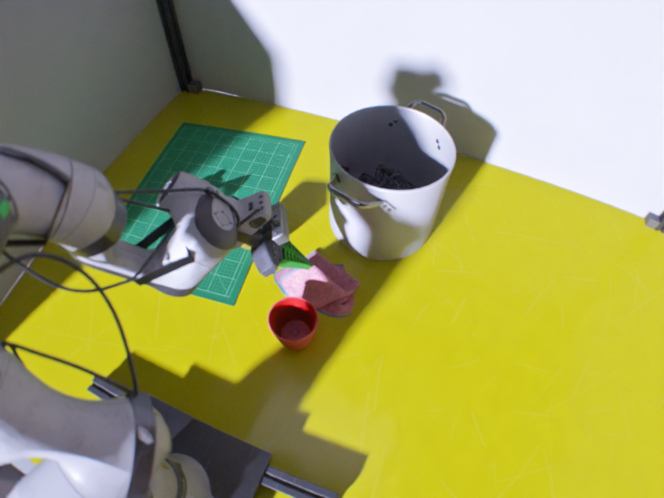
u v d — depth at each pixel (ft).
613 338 3.066
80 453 1.194
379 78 3.847
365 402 2.793
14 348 1.272
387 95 3.975
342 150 3.382
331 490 2.450
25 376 1.171
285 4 3.515
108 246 1.654
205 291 3.240
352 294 3.232
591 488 2.399
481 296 3.284
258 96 4.596
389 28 3.379
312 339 3.051
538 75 3.188
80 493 1.202
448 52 3.360
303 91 4.313
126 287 3.239
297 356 2.972
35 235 1.380
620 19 2.502
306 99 4.390
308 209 3.746
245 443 2.469
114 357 2.893
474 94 3.597
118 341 2.969
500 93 3.480
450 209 3.792
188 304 3.177
